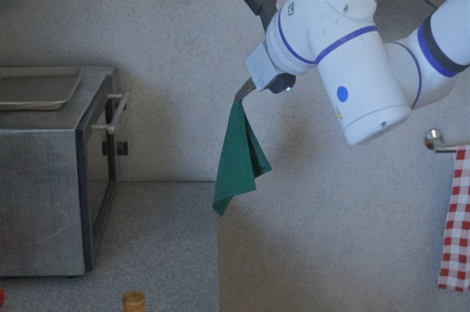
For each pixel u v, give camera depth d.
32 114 1.124
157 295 1.113
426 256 1.664
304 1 0.912
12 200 1.087
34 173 1.075
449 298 1.703
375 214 1.623
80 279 1.157
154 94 1.509
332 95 0.910
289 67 0.999
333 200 1.607
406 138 1.565
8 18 1.444
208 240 1.297
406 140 1.567
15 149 1.061
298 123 1.544
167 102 1.516
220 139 1.548
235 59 1.492
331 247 1.645
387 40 1.492
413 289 1.691
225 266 1.650
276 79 1.057
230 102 1.522
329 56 0.895
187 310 1.072
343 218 1.622
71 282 1.148
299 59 0.972
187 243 1.284
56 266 1.127
